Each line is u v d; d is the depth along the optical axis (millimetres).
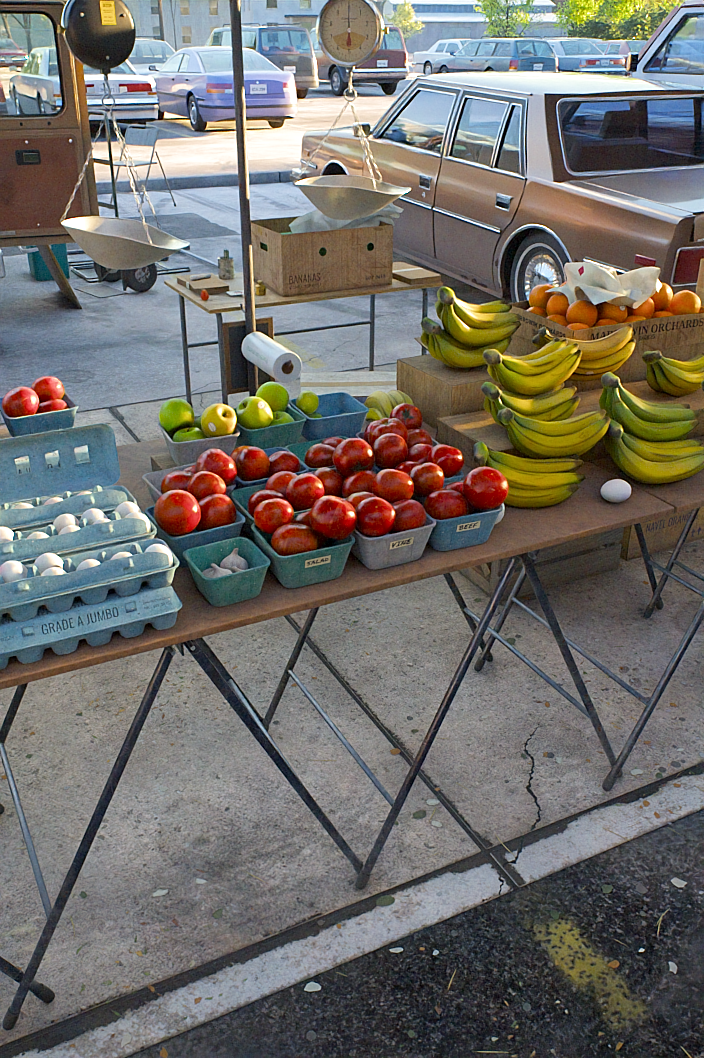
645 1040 1705
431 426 2320
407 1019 1741
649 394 2324
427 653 2780
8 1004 1770
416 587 3114
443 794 2261
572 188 5119
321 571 1636
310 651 2790
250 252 3139
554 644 2821
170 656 1551
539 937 1900
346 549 1630
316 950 1874
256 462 1840
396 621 2933
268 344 3107
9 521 1568
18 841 2129
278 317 6135
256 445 2022
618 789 2276
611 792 2267
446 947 1879
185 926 1925
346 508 1606
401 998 1780
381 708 2551
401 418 2055
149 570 1460
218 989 1797
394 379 3831
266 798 2250
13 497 1680
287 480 1784
